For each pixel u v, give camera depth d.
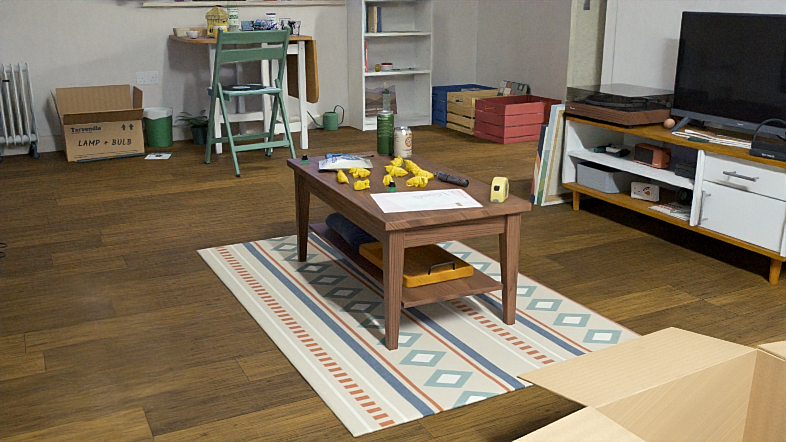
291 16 5.473
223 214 3.532
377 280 2.325
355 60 5.622
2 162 4.645
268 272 2.785
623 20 3.599
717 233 2.824
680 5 3.283
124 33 4.991
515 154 4.833
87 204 3.705
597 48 3.914
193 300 2.541
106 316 2.415
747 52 2.810
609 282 2.691
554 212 3.553
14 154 4.870
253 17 5.350
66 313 2.437
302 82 4.888
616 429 1.315
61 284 2.682
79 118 4.543
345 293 2.589
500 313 2.424
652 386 1.469
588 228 3.310
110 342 2.234
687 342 1.698
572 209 3.602
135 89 4.988
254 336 2.273
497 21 5.940
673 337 1.740
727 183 2.763
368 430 1.770
